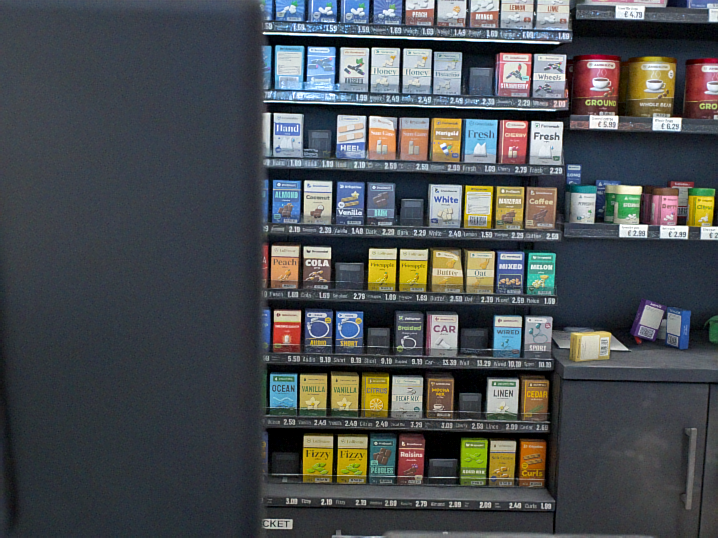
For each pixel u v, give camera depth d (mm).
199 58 320
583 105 2069
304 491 2060
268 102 2193
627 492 2053
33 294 348
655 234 2057
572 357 2059
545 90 2022
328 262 2053
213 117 326
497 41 2071
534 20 2032
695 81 2077
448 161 2035
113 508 380
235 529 384
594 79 2054
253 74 324
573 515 2056
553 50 2384
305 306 2443
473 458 2112
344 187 2035
